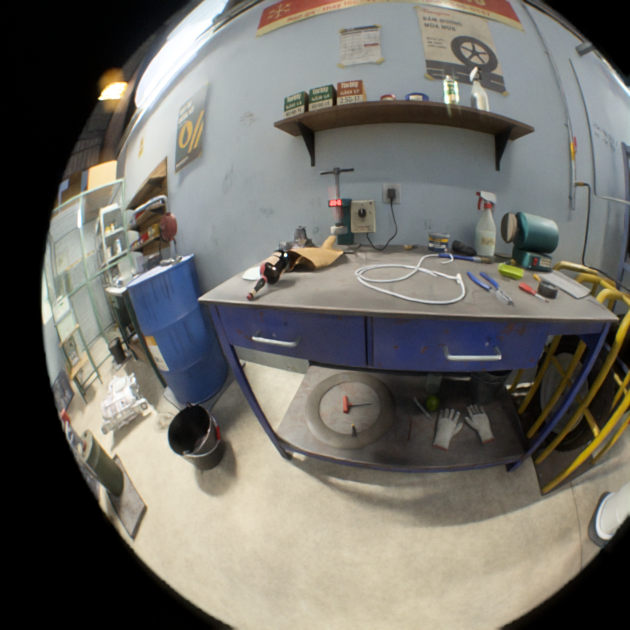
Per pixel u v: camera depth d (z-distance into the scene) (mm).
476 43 386
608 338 625
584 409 408
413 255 726
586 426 398
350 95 544
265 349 477
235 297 443
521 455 575
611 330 596
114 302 834
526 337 347
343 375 1139
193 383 943
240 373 565
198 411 793
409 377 1119
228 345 520
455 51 453
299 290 464
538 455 644
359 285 477
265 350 479
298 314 413
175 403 926
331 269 598
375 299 409
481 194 662
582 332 321
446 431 764
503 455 608
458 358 352
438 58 498
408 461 683
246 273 597
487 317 334
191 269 948
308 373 1163
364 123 711
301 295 438
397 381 1098
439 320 366
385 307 377
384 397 991
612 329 586
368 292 440
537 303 366
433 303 380
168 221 715
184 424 714
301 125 650
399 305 383
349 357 436
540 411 801
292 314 415
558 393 612
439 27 382
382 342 406
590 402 420
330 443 763
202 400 1002
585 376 364
